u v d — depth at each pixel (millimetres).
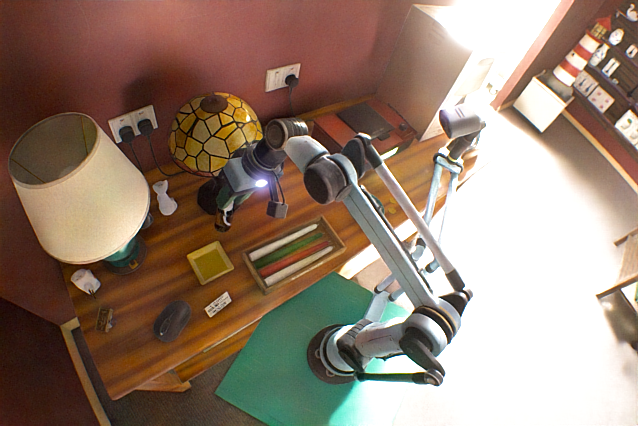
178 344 614
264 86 885
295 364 762
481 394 1373
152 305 645
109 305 622
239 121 575
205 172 586
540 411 1351
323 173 389
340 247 802
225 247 757
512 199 2198
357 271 1423
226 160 580
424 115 1039
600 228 2300
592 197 2527
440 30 834
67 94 525
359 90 1197
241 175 488
